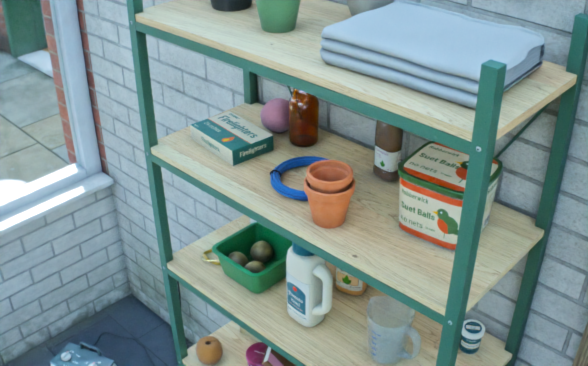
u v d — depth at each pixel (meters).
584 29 1.019
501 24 1.090
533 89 1.004
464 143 0.893
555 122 1.154
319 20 1.293
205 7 1.379
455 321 1.031
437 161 1.191
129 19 1.366
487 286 1.085
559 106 1.106
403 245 1.188
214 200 2.060
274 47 1.159
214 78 1.821
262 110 1.542
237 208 1.346
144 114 1.468
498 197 1.307
